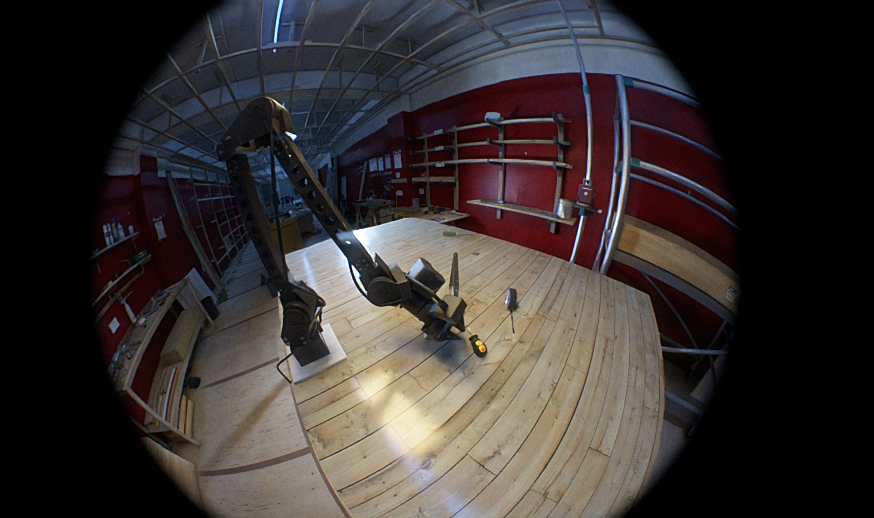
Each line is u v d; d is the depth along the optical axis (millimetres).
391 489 157
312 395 322
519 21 538
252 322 1669
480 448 216
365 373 388
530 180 1540
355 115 3502
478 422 265
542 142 1201
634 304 414
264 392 951
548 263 786
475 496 133
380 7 547
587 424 180
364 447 230
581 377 283
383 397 332
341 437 244
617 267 1047
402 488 160
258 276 2742
